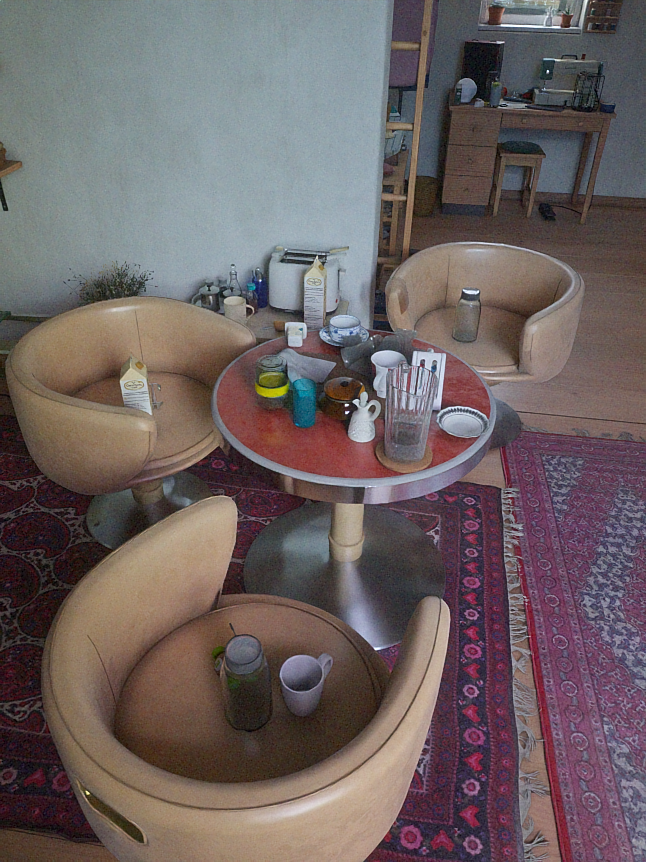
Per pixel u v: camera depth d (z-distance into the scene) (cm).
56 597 207.9
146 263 282.9
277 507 242.5
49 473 194.9
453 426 166.7
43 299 300.6
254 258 274.5
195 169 257.1
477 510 243.3
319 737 128.0
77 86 245.9
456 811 158.9
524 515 241.2
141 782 96.6
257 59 232.0
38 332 205.3
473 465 163.0
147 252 280.0
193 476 253.5
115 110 248.8
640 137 503.6
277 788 96.3
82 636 118.3
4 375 312.8
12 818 155.7
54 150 260.8
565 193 533.9
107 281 264.3
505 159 484.3
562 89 493.0
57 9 232.2
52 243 284.0
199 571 147.3
